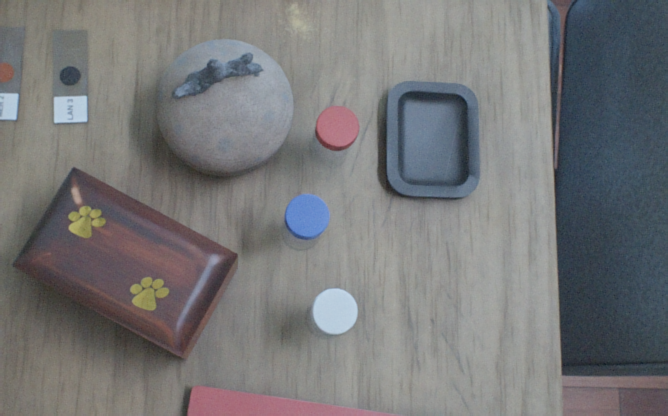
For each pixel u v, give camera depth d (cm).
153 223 57.5
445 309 65.7
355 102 68.5
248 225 65.7
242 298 64.5
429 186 66.4
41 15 67.9
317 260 65.6
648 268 74.0
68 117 66.1
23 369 62.2
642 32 80.4
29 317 63.0
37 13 67.9
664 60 76.2
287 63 68.8
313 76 68.7
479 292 66.2
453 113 68.7
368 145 67.9
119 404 62.2
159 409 62.4
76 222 57.0
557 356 65.6
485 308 65.9
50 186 65.1
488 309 65.9
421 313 65.4
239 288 64.7
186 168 66.3
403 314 65.3
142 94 67.2
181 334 56.4
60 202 57.4
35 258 56.4
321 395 63.5
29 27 67.6
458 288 66.1
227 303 64.4
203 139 60.4
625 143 80.7
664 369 71.1
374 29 70.0
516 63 70.4
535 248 67.3
